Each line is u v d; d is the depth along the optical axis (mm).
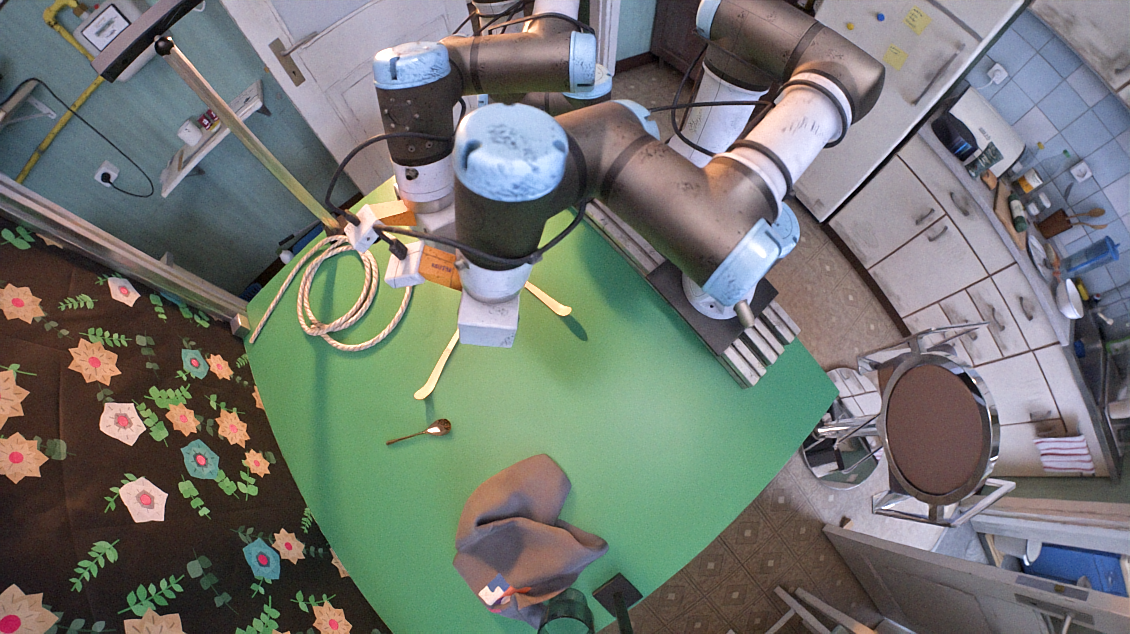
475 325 280
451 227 317
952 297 988
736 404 559
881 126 893
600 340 594
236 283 1305
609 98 490
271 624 252
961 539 1028
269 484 440
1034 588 242
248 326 597
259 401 548
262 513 382
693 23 1438
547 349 590
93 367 192
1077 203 489
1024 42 397
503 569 464
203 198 881
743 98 278
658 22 1608
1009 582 306
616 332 598
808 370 574
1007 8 273
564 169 192
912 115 752
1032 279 588
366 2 716
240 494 362
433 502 512
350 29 740
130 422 225
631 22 1581
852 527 1133
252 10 451
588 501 516
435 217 311
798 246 1540
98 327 217
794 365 578
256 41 524
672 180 196
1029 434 745
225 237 1091
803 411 552
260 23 496
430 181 282
